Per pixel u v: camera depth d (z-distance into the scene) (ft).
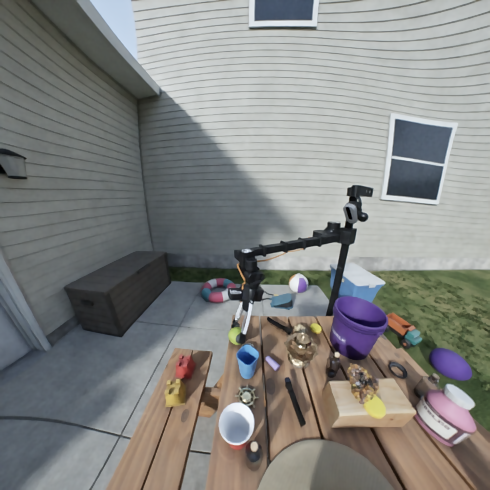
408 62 5.713
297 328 2.114
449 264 8.724
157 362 3.789
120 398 2.818
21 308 3.070
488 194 7.198
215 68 6.453
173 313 5.716
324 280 8.214
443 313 4.992
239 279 8.263
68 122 3.968
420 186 7.359
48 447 2.047
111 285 4.251
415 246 8.523
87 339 4.193
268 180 8.009
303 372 1.629
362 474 0.793
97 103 4.847
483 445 0.931
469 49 5.492
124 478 1.207
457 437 0.864
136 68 4.996
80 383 2.951
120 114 6.072
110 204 6.206
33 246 3.413
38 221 3.516
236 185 8.158
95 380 3.085
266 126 7.213
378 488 0.752
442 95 5.998
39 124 3.264
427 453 0.881
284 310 5.947
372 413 0.922
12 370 3.017
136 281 5.324
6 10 2.907
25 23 3.066
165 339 4.545
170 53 6.236
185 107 7.090
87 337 4.265
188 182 8.244
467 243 8.203
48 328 3.690
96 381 3.068
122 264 5.777
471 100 5.974
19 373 2.977
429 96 6.058
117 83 5.530
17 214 3.030
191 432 1.608
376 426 1.011
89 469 1.869
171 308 5.991
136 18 5.735
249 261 1.711
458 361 2.780
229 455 0.926
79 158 4.575
